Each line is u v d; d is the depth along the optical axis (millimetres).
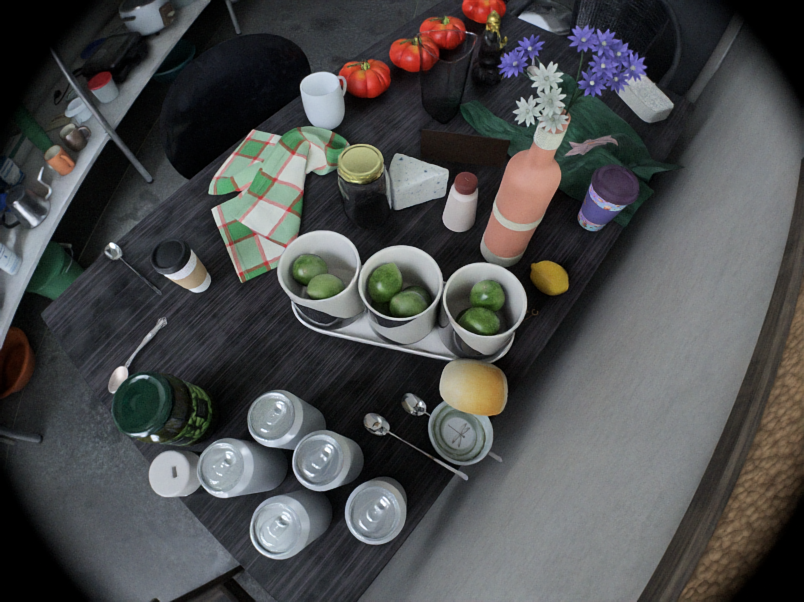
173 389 461
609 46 344
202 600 852
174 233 711
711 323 258
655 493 190
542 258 688
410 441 563
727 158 500
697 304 304
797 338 142
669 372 274
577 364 589
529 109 383
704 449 176
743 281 248
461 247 698
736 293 248
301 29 2156
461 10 1017
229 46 762
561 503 293
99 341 623
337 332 626
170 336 628
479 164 775
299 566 495
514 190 505
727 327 232
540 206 521
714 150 624
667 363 288
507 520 380
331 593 481
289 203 717
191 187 756
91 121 1414
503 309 614
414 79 886
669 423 226
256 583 1065
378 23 2171
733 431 141
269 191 738
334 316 571
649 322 397
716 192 455
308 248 589
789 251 179
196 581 1059
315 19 2200
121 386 452
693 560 117
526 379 1032
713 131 750
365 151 603
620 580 164
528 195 499
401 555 830
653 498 189
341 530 515
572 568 210
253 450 436
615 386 366
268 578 487
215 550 1099
